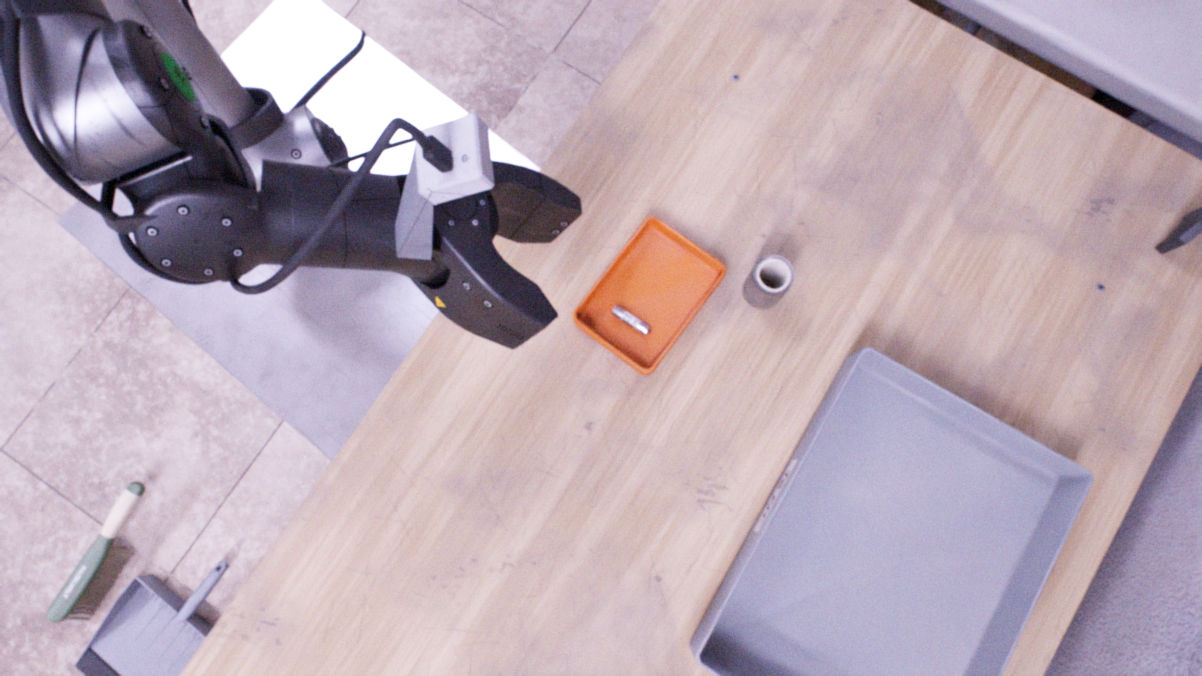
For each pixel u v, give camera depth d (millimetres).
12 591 1394
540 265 673
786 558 618
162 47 371
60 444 1447
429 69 1595
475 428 645
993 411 644
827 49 712
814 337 658
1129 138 691
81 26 339
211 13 1627
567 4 1622
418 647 611
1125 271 667
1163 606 584
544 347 659
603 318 660
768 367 653
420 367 656
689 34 717
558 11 1619
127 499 1348
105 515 1419
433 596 619
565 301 667
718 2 723
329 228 333
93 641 1367
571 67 1593
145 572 1398
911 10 720
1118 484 630
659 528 627
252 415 1454
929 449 635
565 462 639
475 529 629
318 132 598
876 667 601
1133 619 604
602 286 663
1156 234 673
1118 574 651
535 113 1572
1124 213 677
